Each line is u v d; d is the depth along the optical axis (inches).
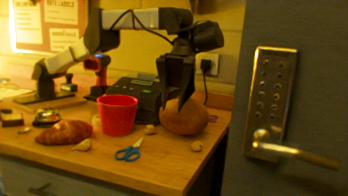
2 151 27.76
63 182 27.36
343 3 17.53
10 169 29.60
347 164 19.24
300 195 21.04
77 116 36.20
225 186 23.61
